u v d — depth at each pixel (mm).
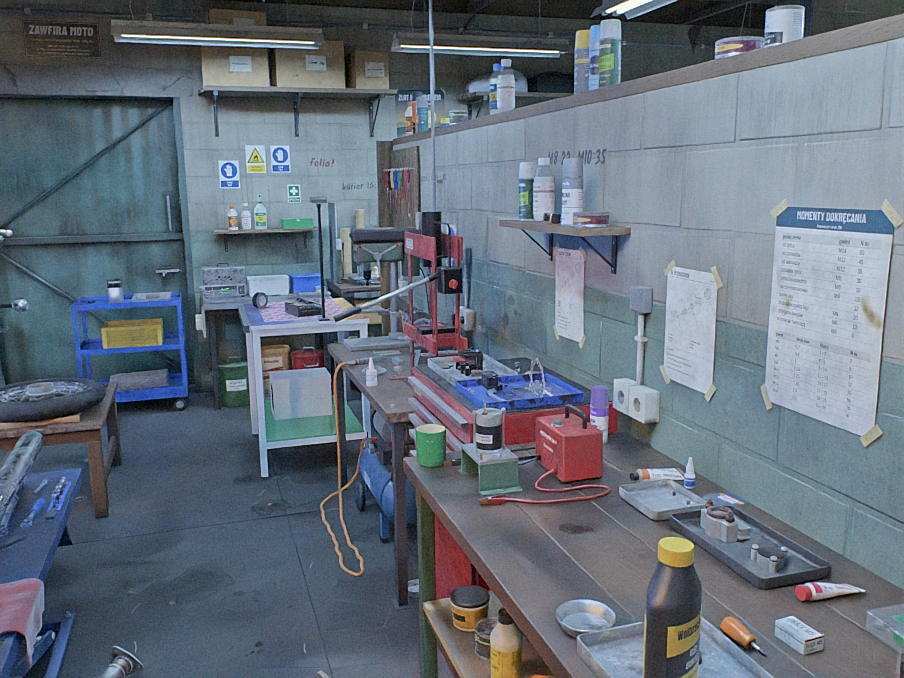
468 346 3687
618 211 2293
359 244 3907
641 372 2209
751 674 1168
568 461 1926
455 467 2062
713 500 1822
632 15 4386
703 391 1953
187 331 6551
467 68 6569
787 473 1696
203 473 4580
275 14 6050
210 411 5846
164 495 4261
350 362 3696
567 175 2330
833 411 1551
